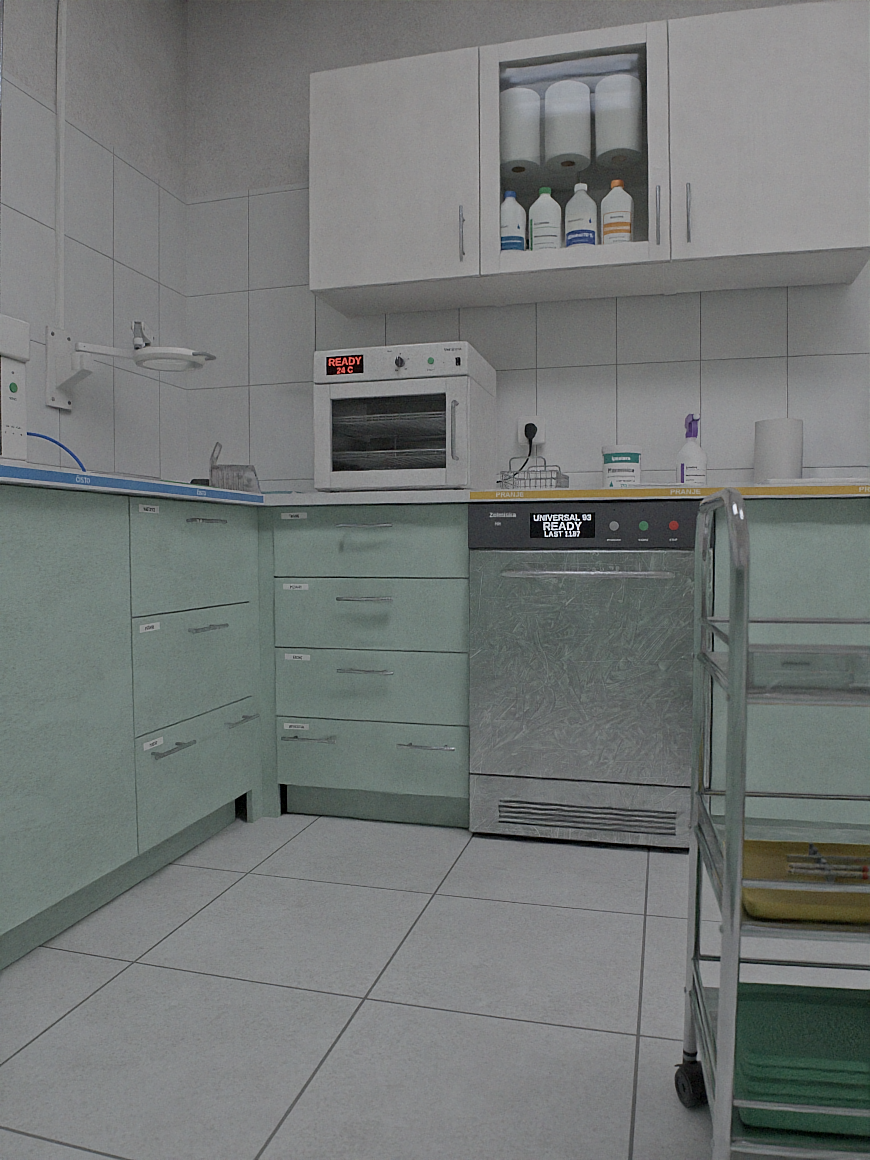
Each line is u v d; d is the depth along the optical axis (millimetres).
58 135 2288
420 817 2301
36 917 1564
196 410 2980
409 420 2306
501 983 1451
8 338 1652
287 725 2324
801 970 1474
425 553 2200
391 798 2321
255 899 1805
